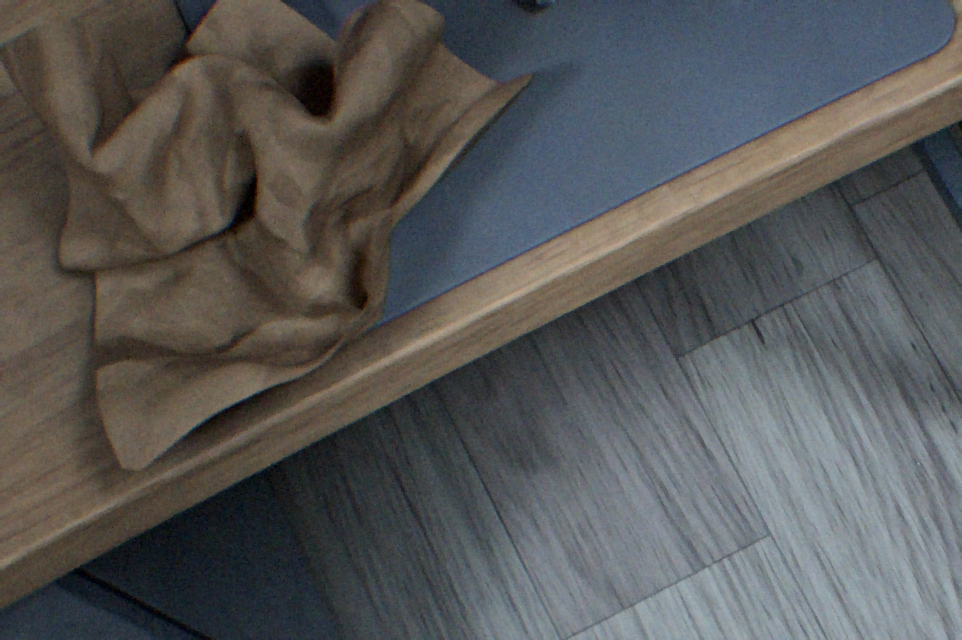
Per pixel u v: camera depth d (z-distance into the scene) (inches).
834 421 65.89
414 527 65.38
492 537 65.28
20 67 27.51
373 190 28.72
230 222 28.66
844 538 65.13
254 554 55.16
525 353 66.48
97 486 29.09
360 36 27.59
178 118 27.83
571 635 64.62
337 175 27.61
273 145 26.95
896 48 30.15
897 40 30.18
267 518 59.86
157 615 42.27
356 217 29.11
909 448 65.69
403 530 65.37
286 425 29.56
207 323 29.34
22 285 29.74
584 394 66.18
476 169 29.86
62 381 29.42
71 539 29.26
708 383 66.20
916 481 65.47
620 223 29.77
